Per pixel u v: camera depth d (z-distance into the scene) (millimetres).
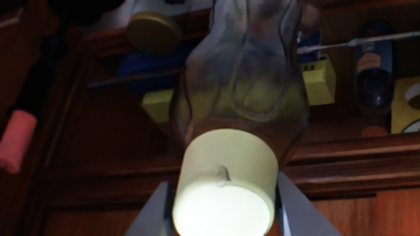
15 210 680
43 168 690
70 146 802
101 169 653
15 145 569
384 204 545
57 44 652
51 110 769
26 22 731
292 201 251
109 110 904
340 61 837
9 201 672
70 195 648
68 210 686
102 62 886
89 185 645
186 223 248
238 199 243
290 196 255
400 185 545
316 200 581
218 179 240
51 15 783
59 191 656
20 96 600
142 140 988
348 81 876
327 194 567
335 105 933
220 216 247
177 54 789
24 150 580
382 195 551
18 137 575
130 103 963
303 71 820
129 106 960
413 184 541
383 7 735
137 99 969
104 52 812
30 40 737
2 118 676
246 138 264
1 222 653
